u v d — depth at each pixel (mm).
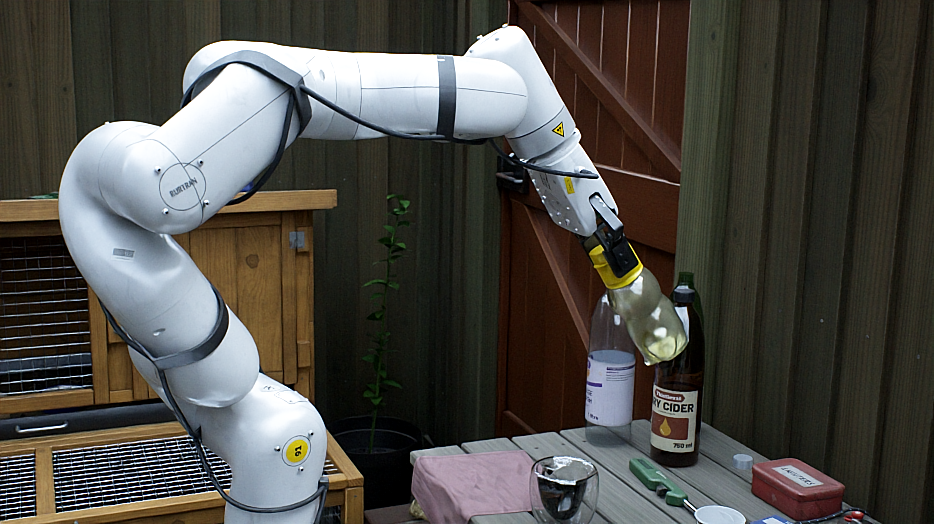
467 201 2934
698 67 1840
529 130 1144
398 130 1011
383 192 3180
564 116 1156
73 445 2323
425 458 1678
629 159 2225
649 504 1533
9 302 2730
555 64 2510
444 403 3179
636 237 2176
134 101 2859
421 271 3259
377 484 2939
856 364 1562
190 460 3115
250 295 2455
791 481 1519
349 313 3217
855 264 1557
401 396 3343
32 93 2753
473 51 1128
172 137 834
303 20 2993
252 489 1010
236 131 858
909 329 1464
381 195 3181
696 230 1875
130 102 2857
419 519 2758
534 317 2700
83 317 2808
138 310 913
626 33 2206
